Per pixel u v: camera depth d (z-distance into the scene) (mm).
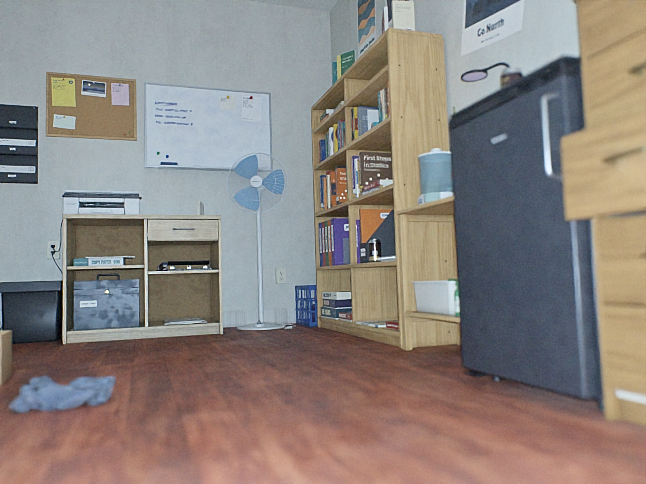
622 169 1011
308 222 3959
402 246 2329
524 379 1358
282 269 3830
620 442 1007
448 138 2534
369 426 1166
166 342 2892
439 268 2463
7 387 1748
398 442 1049
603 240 1155
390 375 1746
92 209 3099
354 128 2977
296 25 4050
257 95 3892
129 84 3606
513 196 1393
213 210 3737
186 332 3214
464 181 1604
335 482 856
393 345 2478
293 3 4000
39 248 3362
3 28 3392
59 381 1827
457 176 1639
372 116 2909
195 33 3792
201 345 2710
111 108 3556
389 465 924
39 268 3353
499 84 2196
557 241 1247
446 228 2491
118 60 3606
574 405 1289
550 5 1920
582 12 1205
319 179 3565
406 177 2443
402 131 2455
